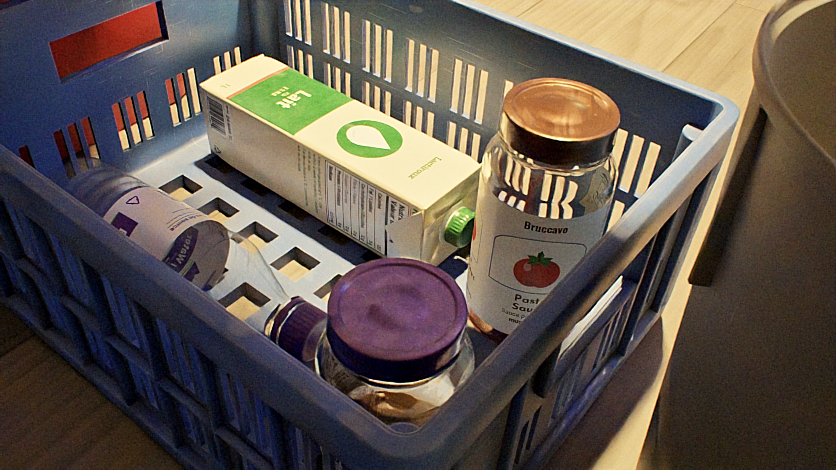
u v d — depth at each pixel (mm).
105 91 551
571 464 442
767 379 264
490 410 282
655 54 819
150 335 351
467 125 555
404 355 333
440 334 345
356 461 265
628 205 499
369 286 365
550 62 481
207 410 360
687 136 430
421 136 544
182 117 620
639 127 464
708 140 395
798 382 250
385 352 334
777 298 250
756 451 281
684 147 434
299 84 588
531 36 481
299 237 559
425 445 252
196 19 586
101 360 439
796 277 239
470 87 751
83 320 399
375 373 339
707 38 853
